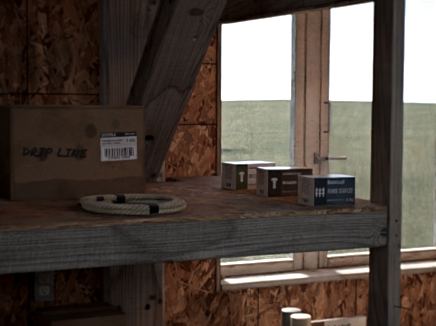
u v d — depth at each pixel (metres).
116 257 2.065
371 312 2.429
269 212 2.215
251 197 2.539
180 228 2.123
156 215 2.147
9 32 2.971
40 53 3.015
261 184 2.581
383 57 2.356
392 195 2.348
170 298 3.254
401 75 2.337
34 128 2.435
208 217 2.150
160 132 2.963
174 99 2.867
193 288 3.288
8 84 2.979
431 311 3.719
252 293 3.385
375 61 2.388
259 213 2.204
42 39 3.015
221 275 3.399
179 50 2.717
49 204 2.348
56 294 3.086
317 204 2.346
